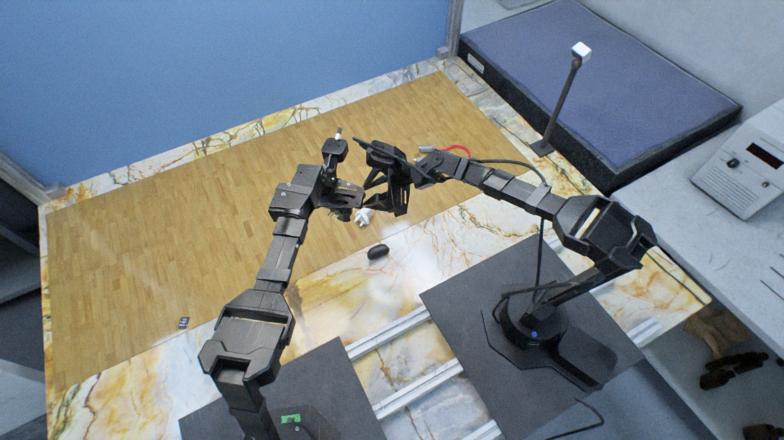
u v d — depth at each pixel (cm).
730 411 150.4
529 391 87.6
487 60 161.9
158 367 95.5
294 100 144.0
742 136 112.1
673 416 164.9
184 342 98.7
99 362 96.2
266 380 52.3
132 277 108.6
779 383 155.4
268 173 128.1
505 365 90.7
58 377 94.5
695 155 138.3
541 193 64.8
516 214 117.8
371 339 95.7
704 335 164.9
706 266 114.9
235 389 50.7
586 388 86.9
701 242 119.3
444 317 97.2
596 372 84.4
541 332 86.5
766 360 160.2
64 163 121.0
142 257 112.0
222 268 109.6
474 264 109.0
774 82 133.6
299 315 102.0
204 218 118.9
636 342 93.6
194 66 118.2
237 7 111.9
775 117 109.9
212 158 132.1
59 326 101.4
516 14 180.0
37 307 197.0
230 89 129.1
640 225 58.6
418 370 94.0
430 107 143.7
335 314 101.9
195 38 112.6
